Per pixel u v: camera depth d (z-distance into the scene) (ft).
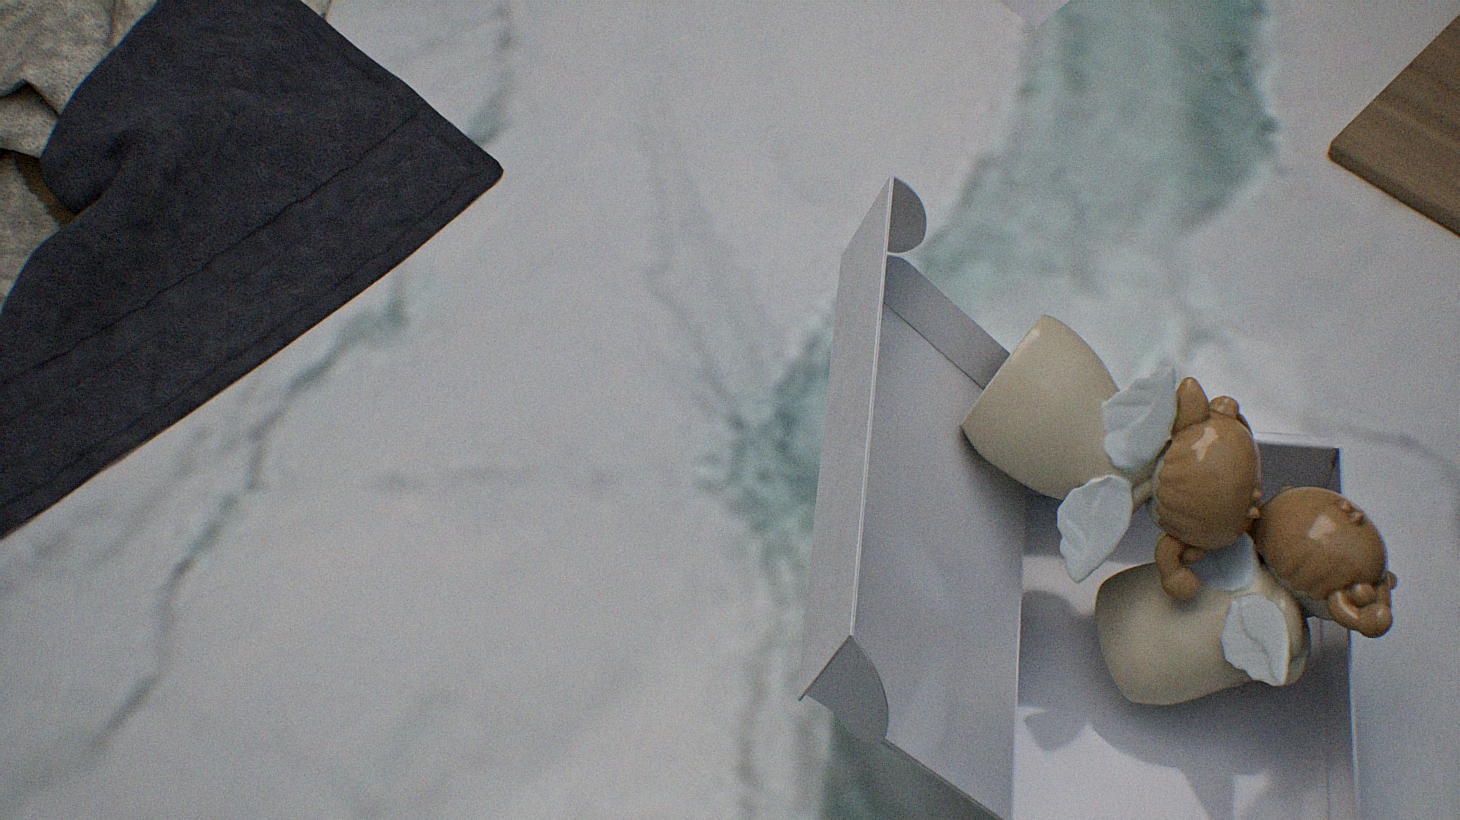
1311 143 4.254
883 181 4.242
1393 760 3.609
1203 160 4.242
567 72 4.404
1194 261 4.123
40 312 3.990
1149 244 4.146
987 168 4.250
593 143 4.311
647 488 3.910
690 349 4.058
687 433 3.966
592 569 3.830
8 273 4.152
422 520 3.891
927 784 3.609
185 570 3.855
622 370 4.039
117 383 4.032
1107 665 3.580
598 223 4.212
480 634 3.773
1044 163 4.251
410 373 4.050
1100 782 3.597
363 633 3.781
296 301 4.122
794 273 4.138
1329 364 3.998
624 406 3.999
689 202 4.231
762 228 4.194
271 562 3.857
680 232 4.195
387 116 4.312
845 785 3.612
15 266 4.168
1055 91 4.340
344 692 3.726
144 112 4.097
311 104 4.275
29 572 3.863
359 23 4.484
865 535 3.253
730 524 3.867
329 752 3.671
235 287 4.139
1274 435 3.679
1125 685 3.568
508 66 4.416
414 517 3.894
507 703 3.705
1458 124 4.210
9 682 3.757
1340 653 3.544
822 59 4.401
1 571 3.865
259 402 4.027
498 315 4.110
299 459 3.963
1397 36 4.380
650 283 4.137
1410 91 4.254
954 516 3.453
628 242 4.187
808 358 4.040
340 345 4.086
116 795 3.646
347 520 3.895
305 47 4.340
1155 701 3.562
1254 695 3.667
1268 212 4.175
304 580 3.837
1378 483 3.871
